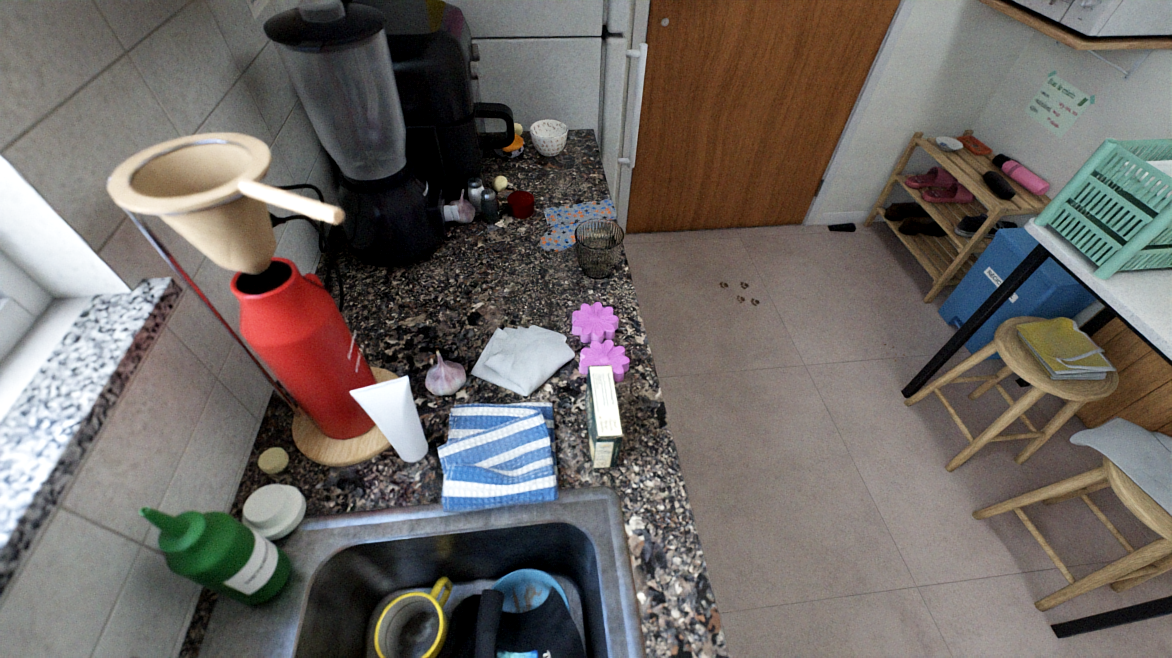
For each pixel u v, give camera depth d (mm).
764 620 1331
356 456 646
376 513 606
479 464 642
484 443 661
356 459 644
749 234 2434
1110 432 1219
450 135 926
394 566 649
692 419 1735
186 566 442
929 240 2246
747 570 1413
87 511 422
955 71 1968
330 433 644
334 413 609
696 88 1896
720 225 2433
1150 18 1384
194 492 550
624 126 1971
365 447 654
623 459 666
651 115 1957
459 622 656
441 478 642
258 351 516
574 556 672
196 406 563
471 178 981
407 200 829
